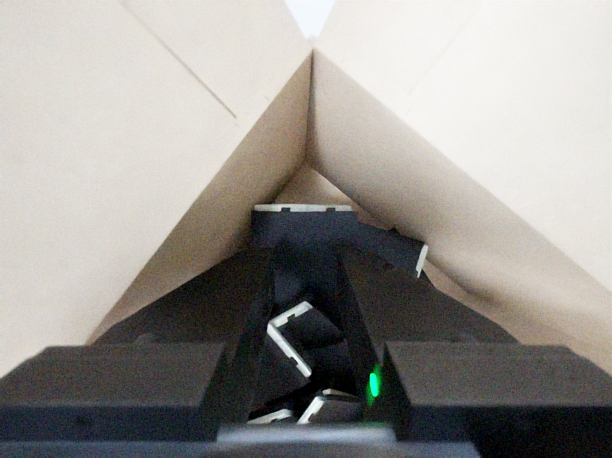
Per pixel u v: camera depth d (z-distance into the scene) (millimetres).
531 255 88
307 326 133
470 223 99
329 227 143
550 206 69
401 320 64
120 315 84
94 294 69
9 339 63
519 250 91
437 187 92
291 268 146
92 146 55
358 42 66
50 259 60
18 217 53
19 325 63
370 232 150
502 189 71
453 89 63
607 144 57
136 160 60
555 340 134
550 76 55
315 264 145
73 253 62
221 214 105
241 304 71
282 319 134
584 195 64
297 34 68
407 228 167
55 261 61
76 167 55
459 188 83
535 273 98
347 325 90
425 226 139
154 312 69
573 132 58
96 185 58
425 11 57
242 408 60
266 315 89
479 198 80
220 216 105
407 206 131
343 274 99
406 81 66
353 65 69
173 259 91
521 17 51
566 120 57
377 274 90
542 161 64
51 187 54
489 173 70
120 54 50
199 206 79
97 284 69
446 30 57
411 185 105
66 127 51
